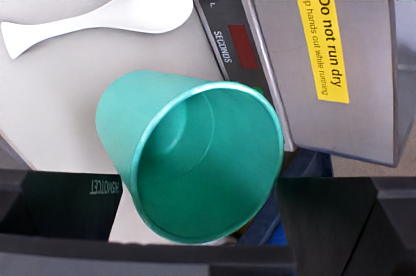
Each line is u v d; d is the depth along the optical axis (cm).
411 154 77.1
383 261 6.3
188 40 33.6
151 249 5.1
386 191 6.7
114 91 18.9
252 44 31.2
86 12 25.0
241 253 5.1
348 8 22.9
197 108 21.9
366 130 30.0
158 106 13.0
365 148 31.6
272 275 5.1
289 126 36.6
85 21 23.7
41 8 22.4
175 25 29.3
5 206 6.3
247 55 32.6
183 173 20.9
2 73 21.3
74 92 25.7
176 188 19.6
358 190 7.6
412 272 6.0
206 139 21.3
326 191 9.6
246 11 28.8
